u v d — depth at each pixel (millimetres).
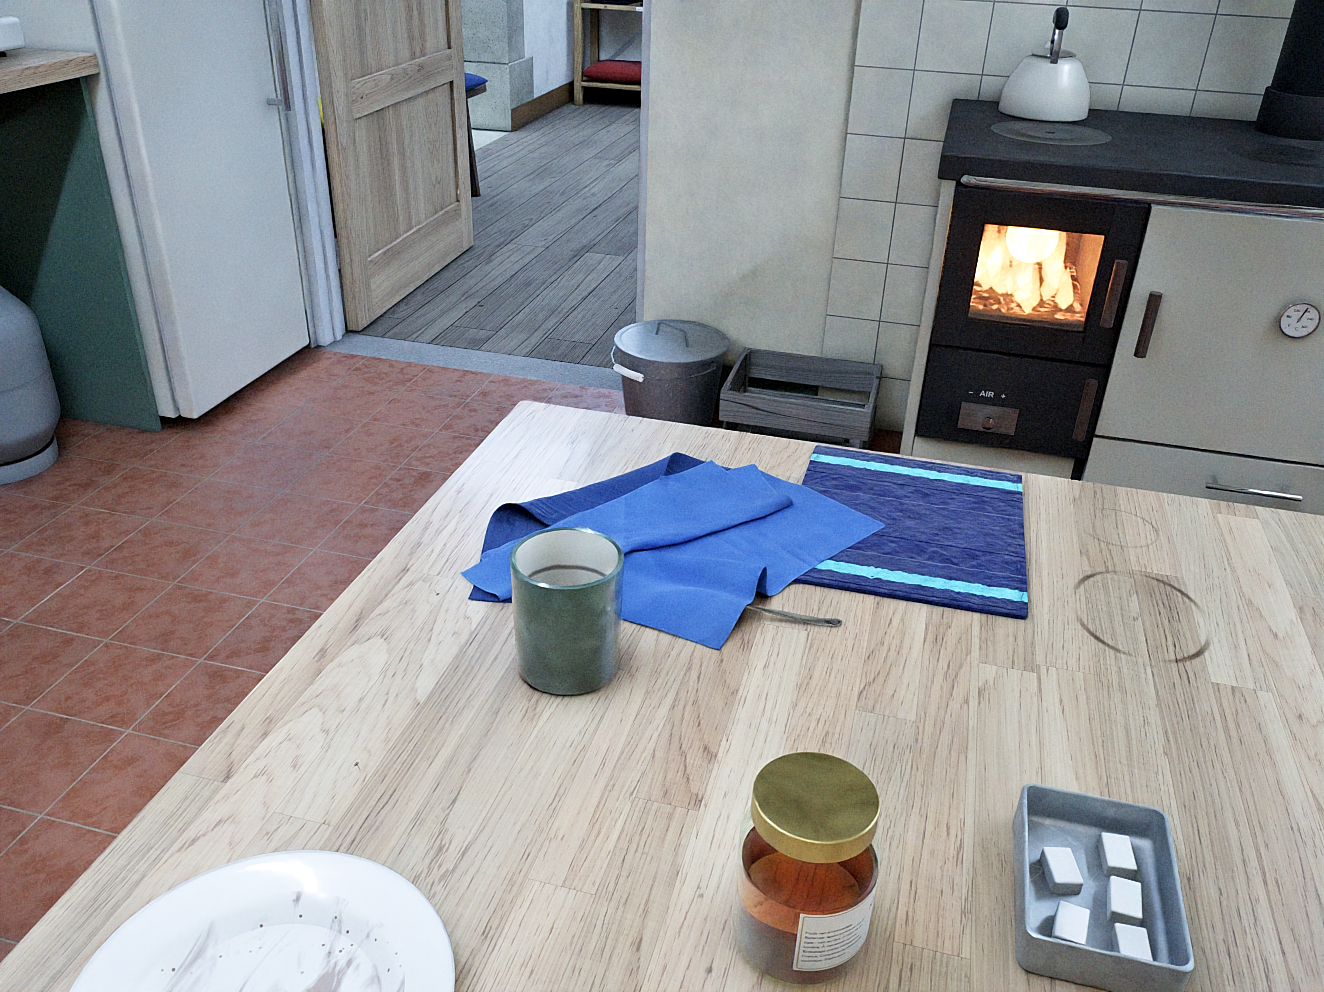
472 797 698
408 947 580
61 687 1939
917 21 2458
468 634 845
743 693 795
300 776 709
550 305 3700
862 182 2655
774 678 811
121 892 626
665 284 2923
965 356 2156
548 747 740
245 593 2203
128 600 2171
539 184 5099
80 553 2310
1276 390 2034
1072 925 608
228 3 2650
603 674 787
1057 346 2100
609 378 3190
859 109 2578
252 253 2898
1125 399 2114
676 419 2758
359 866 623
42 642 2048
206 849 655
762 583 892
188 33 2532
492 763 725
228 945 592
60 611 2133
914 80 2517
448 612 869
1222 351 2026
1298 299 1950
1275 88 2213
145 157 2463
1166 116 2374
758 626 866
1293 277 1935
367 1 3219
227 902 602
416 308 3636
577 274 3990
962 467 1102
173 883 633
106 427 2818
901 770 731
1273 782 732
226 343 2851
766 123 2659
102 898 622
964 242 2053
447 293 3772
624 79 6685
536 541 794
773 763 580
